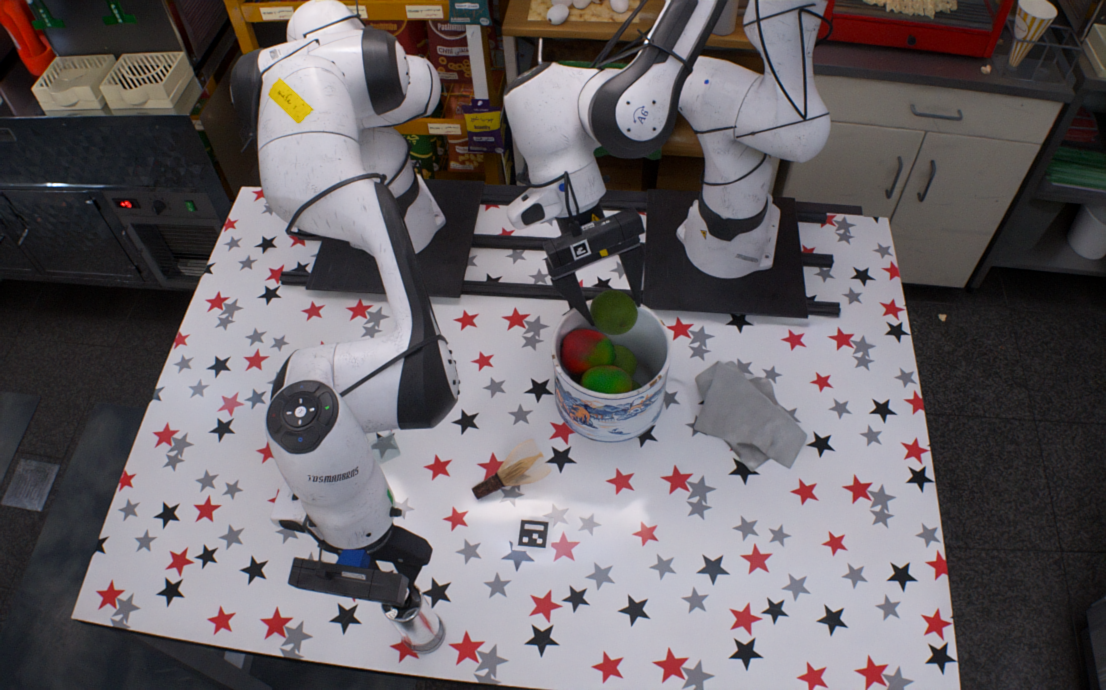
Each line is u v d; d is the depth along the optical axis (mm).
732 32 1783
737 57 2274
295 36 968
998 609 1855
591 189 1009
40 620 1892
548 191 1001
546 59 2262
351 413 730
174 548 1203
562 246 987
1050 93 1715
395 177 1356
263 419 1337
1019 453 2103
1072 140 2169
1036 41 1825
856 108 1858
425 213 1483
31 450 2193
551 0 1836
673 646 1105
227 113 1909
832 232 1543
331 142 809
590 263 1079
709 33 910
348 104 845
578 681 1081
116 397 2295
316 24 961
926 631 1096
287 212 812
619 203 1571
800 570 1161
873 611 1118
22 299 2534
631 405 1203
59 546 2013
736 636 1109
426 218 1491
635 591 1154
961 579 1907
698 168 2452
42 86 1757
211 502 1249
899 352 1378
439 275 1472
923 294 2432
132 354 2386
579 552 1191
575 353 1241
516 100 962
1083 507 1997
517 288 1457
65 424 2243
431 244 1516
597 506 1234
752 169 1276
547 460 1281
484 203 1603
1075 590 1867
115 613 1140
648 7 1847
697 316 1435
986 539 1965
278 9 1734
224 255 1555
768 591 1145
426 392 772
